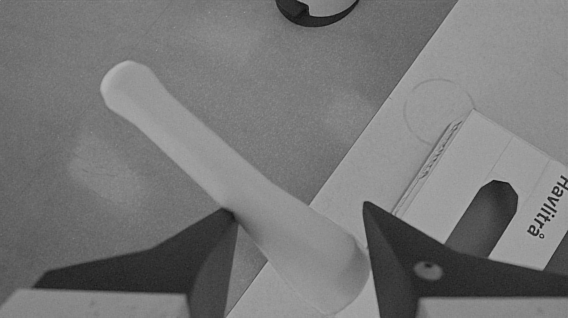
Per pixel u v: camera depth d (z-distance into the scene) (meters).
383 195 0.378
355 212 0.379
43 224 1.384
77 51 1.492
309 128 1.319
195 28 1.441
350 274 0.110
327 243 0.112
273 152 1.321
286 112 1.339
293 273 0.113
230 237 0.112
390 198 0.377
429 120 0.385
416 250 0.086
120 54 1.464
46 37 1.523
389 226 0.102
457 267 0.078
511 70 0.383
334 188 0.385
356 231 0.375
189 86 1.403
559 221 0.289
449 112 0.384
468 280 0.072
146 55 1.448
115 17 1.496
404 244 0.090
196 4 1.459
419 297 0.069
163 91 0.118
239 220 0.118
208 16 1.443
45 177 1.415
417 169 0.378
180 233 0.099
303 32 1.383
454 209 0.301
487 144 0.307
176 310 0.065
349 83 1.328
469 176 0.304
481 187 0.334
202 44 1.426
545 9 0.389
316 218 0.117
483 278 0.073
